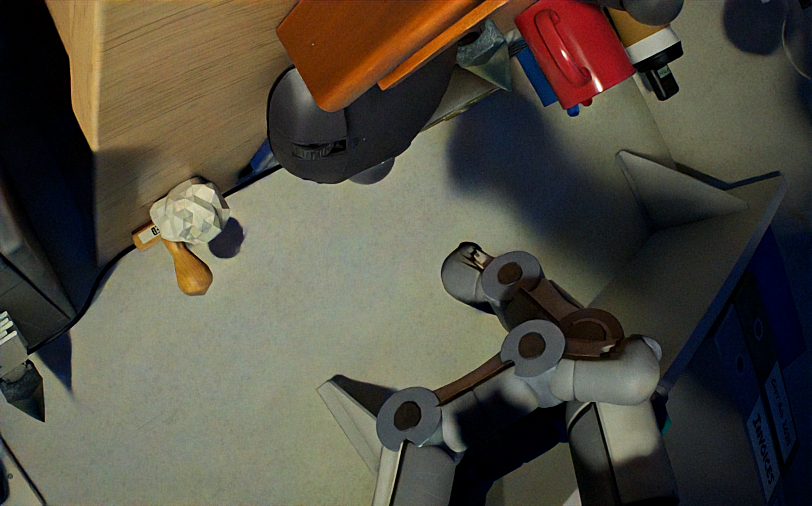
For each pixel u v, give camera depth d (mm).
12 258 153
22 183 482
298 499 582
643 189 945
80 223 511
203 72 203
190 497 524
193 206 374
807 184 837
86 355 496
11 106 482
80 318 461
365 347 652
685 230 885
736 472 654
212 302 571
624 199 936
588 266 862
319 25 188
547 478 508
